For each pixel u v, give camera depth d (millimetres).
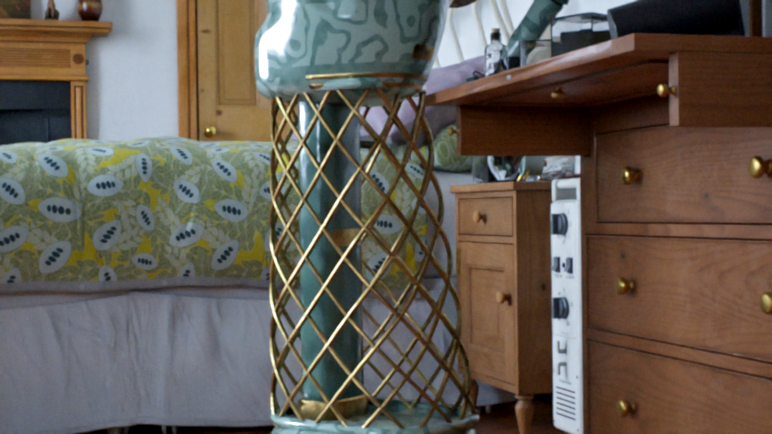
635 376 2071
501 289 2892
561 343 2552
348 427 2064
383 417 2235
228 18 5693
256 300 3139
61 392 2992
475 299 3045
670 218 1952
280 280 3121
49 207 2935
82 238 2965
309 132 2156
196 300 3095
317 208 2218
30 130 5496
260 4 5733
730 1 1620
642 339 2042
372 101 2199
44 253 2930
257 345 3110
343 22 2092
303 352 2245
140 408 3049
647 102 2012
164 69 5606
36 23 5289
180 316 3089
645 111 2019
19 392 2972
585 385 2250
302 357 2248
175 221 3010
